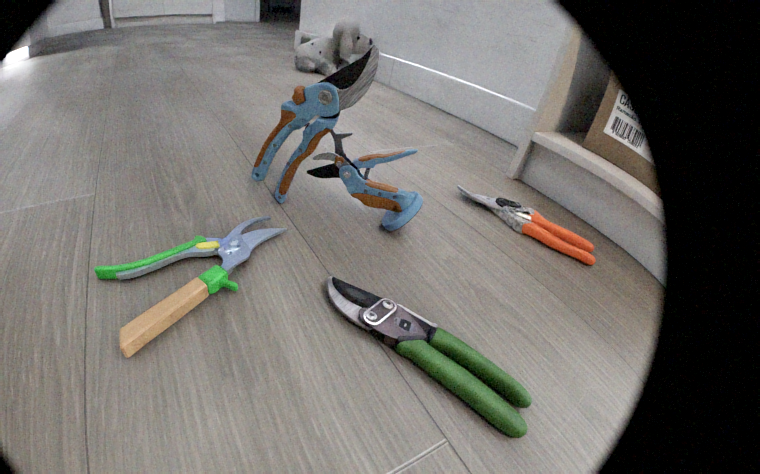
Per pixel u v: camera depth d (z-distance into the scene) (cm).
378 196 37.9
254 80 97.0
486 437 21.5
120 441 19.4
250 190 44.9
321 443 20.7
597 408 23.1
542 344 28.2
